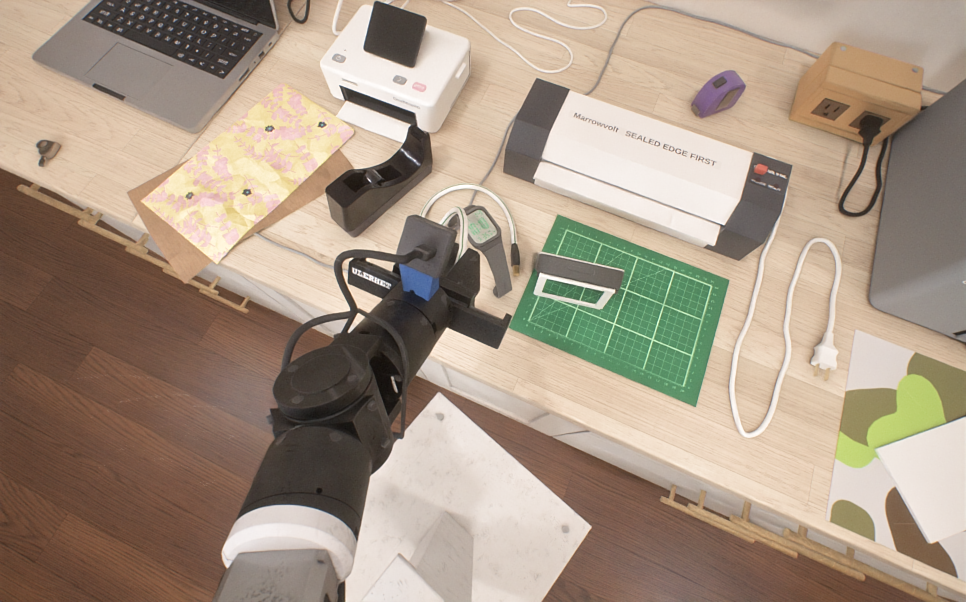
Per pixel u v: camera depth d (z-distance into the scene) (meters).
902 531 0.480
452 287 0.382
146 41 0.695
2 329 1.327
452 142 0.649
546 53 0.708
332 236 0.596
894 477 0.494
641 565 1.130
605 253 0.587
